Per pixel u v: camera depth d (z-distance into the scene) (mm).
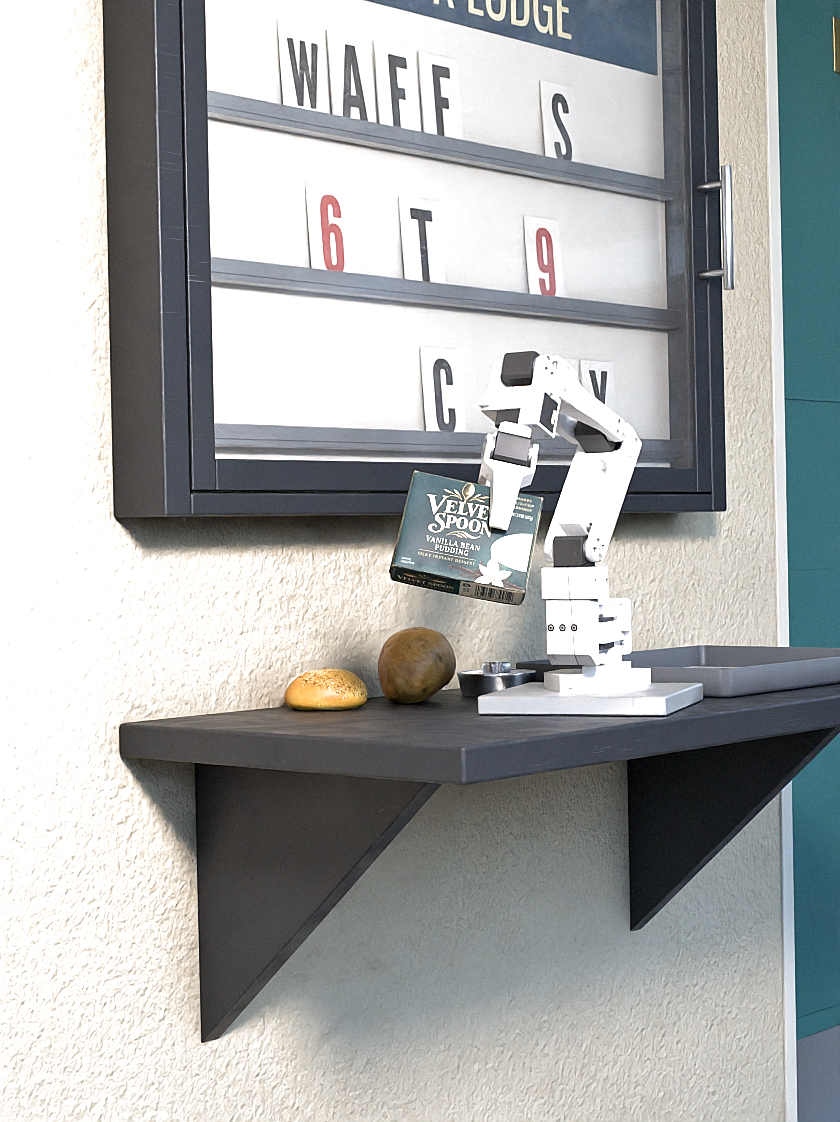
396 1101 2088
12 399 1743
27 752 1752
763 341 2600
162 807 1862
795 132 2927
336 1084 2025
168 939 1866
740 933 2552
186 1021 1881
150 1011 1850
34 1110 1754
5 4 1740
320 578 2013
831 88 3001
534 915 2254
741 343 2563
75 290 1793
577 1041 2309
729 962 2534
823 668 2072
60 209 1782
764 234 2604
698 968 2485
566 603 1835
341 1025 2030
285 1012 1974
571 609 1832
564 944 2293
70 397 1788
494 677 2015
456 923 2158
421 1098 2116
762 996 2588
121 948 1826
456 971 2158
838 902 2998
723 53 2540
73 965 1786
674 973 2448
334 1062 2023
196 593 1894
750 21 2585
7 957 1734
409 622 2108
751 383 2579
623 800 2375
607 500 1847
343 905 2034
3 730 1733
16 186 1747
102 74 1817
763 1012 2590
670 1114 2440
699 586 2492
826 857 2974
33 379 1759
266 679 1959
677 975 2452
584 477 1893
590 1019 2327
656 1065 2420
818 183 2972
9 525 1740
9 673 1738
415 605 2115
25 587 1751
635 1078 2389
